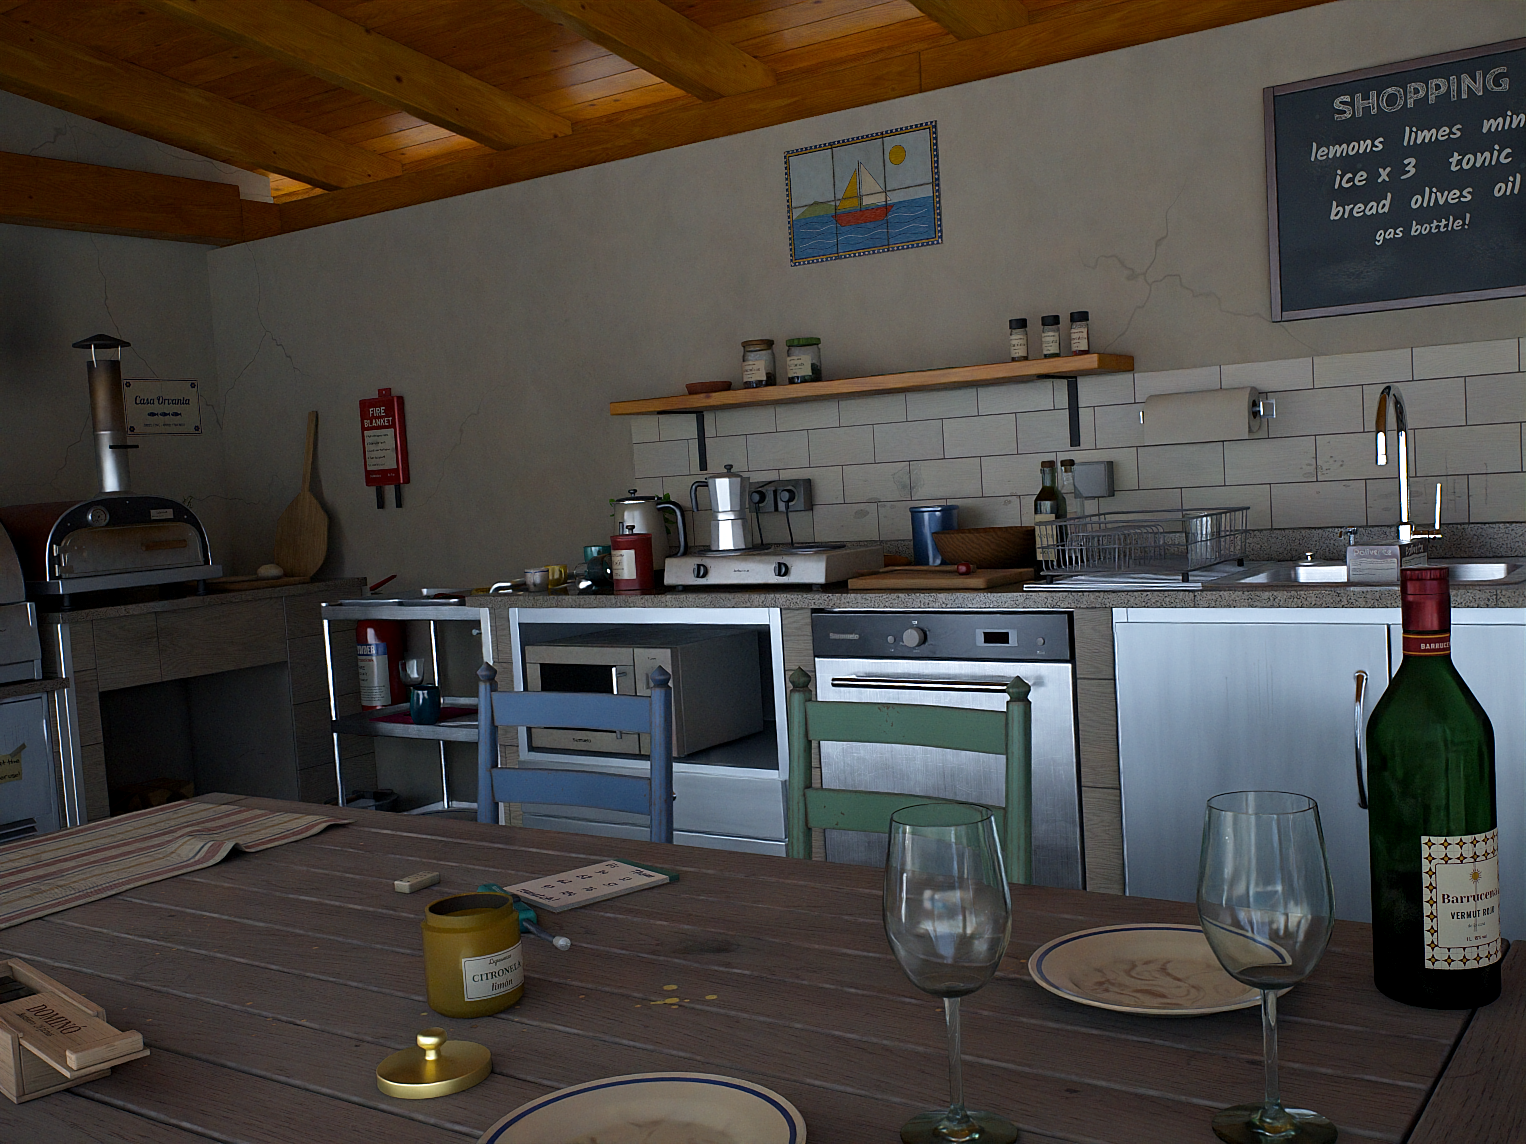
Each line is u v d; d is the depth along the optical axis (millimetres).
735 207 4033
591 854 1671
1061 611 2916
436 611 4156
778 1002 1169
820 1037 1092
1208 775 2745
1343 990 1120
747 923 1380
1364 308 3135
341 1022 1186
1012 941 1288
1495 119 2971
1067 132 3490
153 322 5150
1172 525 3428
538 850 1711
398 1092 1028
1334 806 2622
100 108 4416
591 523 4427
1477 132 2992
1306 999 1107
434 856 1711
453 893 1546
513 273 4508
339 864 1699
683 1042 1099
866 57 4306
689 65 4083
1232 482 3341
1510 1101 917
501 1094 1025
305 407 5103
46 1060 1019
